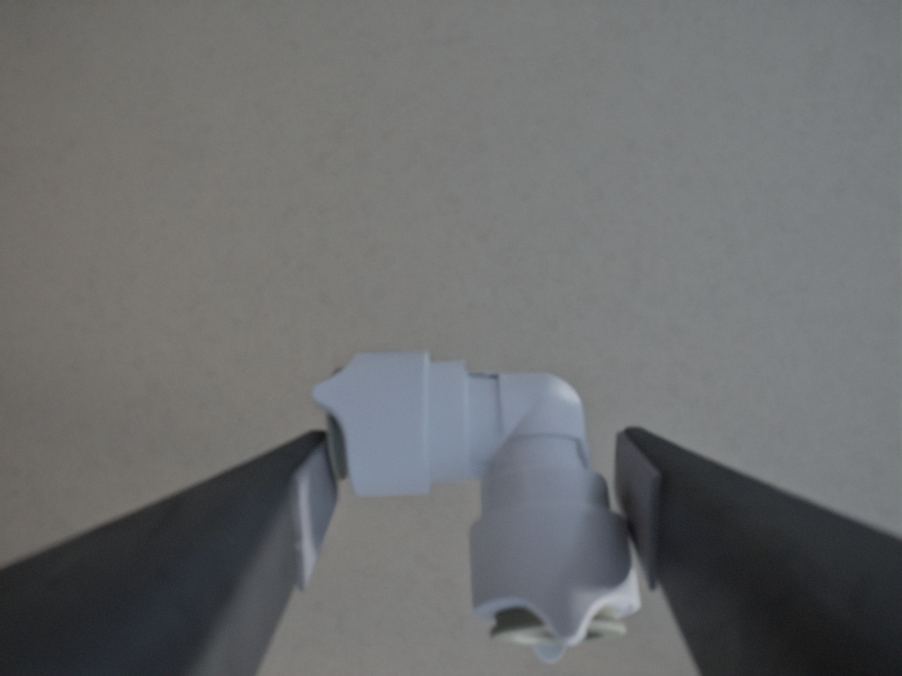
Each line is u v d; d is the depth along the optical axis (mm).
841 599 52
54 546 65
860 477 219
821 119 223
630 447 98
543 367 230
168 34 246
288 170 241
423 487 103
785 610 54
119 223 246
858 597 51
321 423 237
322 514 100
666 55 229
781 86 225
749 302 224
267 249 241
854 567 56
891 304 220
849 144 222
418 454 99
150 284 245
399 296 236
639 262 228
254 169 242
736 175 226
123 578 57
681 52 228
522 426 102
